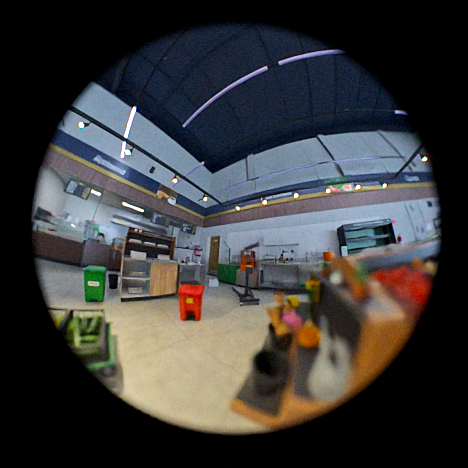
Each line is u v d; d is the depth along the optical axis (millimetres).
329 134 2946
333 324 424
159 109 2555
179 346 591
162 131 3379
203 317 1262
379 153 1397
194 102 2701
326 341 260
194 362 445
